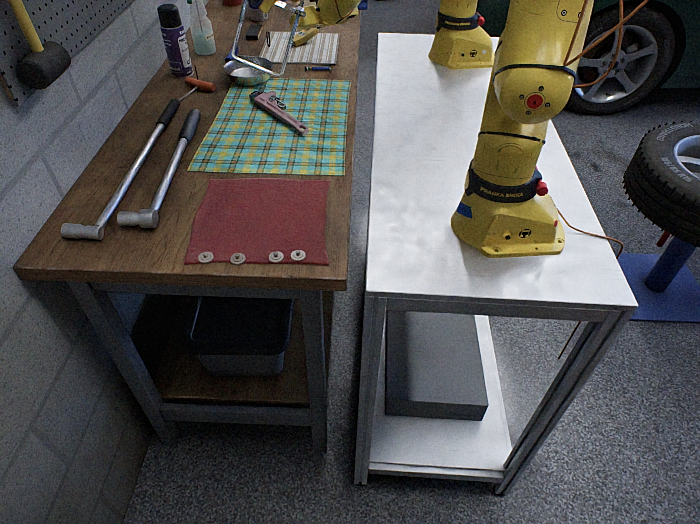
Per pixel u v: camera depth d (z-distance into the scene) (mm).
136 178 1136
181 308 1695
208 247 970
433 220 991
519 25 658
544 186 853
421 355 1565
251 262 941
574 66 660
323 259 950
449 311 882
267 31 1806
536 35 644
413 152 1171
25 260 940
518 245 928
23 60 875
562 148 1195
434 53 1540
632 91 3105
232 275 922
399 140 1209
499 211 872
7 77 870
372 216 997
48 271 931
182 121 1327
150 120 1328
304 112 1369
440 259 911
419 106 1337
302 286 937
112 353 1214
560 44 640
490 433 1486
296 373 1517
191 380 1494
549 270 895
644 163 1713
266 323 1414
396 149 1179
